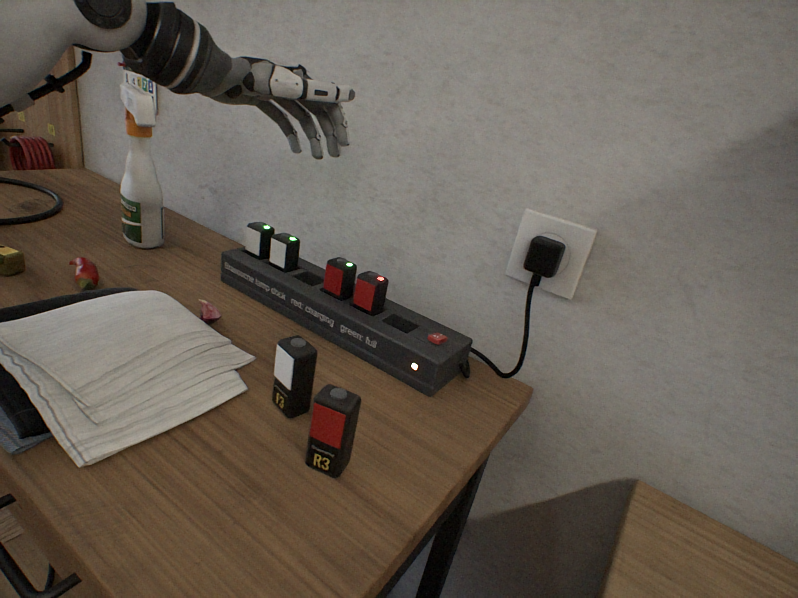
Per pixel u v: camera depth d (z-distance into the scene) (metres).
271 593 0.307
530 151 0.536
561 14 0.484
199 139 0.847
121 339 0.453
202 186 0.876
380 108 0.628
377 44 0.607
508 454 0.657
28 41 0.317
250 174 0.798
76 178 0.980
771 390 0.468
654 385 0.527
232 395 0.462
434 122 0.591
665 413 0.529
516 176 0.552
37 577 0.830
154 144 0.925
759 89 0.415
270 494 0.375
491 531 0.709
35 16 0.314
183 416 0.424
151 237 0.730
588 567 0.633
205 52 0.396
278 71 0.441
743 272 0.456
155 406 0.424
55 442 0.381
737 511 0.514
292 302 0.613
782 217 0.429
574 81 0.493
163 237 0.751
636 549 0.458
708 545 0.480
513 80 0.526
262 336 0.578
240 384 0.481
